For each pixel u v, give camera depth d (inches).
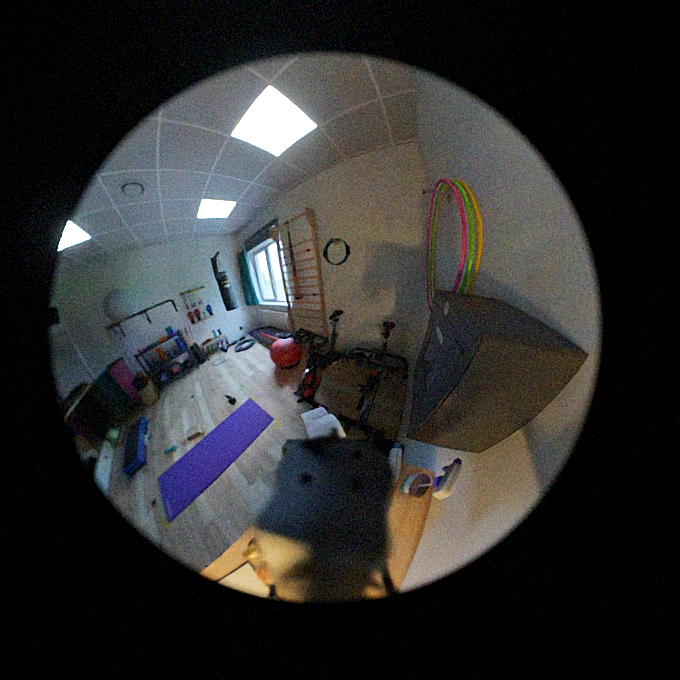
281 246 82.18
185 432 34.94
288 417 51.71
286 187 52.69
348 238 56.69
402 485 8.15
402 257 47.47
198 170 18.02
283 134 16.81
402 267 49.48
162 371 59.24
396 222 41.41
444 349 7.32
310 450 2.20
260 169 32.70
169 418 38.46
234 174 29.95
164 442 25.03
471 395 4.34
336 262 66.60
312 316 95.41
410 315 56.52
